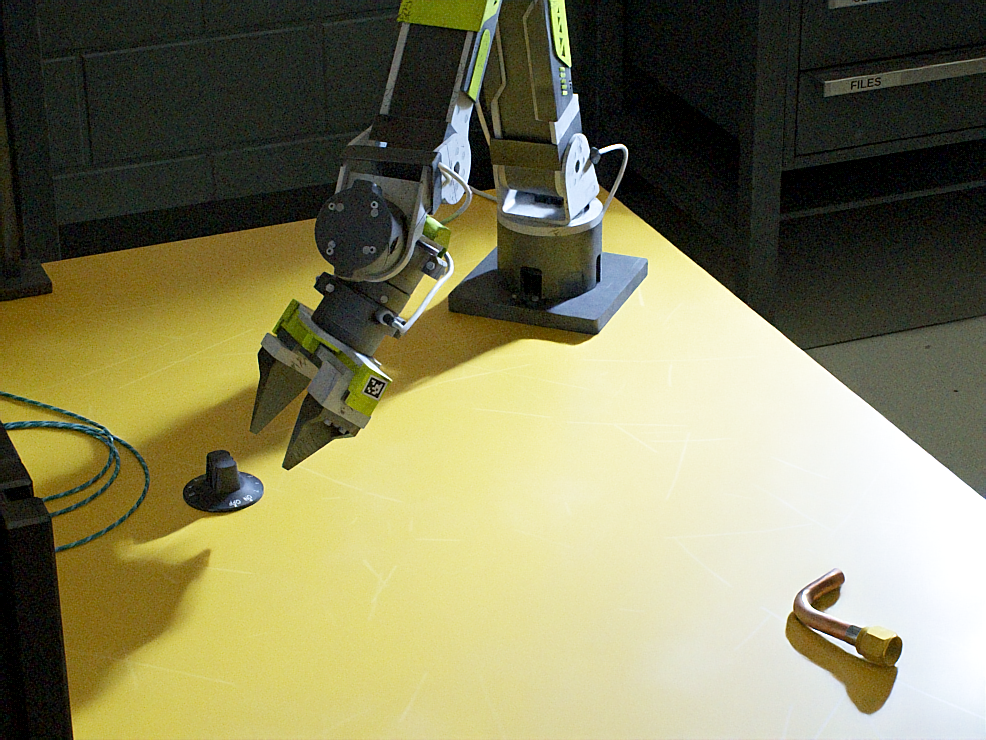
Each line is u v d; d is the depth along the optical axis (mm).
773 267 3840
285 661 1694
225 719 1632
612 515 1872
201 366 2105
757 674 1677
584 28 4322
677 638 1717
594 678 1673
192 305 2217
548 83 2065
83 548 1833
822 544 1832
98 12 3973
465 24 1893
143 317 2195
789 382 2072
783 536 1842
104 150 4074
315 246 2334
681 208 4033
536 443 1977
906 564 1805
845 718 1629
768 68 3687
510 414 2022
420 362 2110
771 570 1798
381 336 1893
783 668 1683
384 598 1767
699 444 1973
